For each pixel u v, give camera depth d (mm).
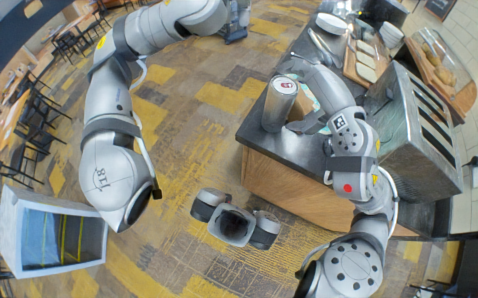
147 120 1497
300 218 1125
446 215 221
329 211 596
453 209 205
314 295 93
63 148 1401
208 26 149
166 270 973
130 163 136
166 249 1042
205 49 1934
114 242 1034
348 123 162
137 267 964
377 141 151
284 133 400
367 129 147
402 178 251
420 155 179
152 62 1884
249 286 931
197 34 166
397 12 476
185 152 1354
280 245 1052
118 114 154
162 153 1353
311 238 1058
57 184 1214
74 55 2431
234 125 1447
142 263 982
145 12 131
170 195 1211
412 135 184
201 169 1294
